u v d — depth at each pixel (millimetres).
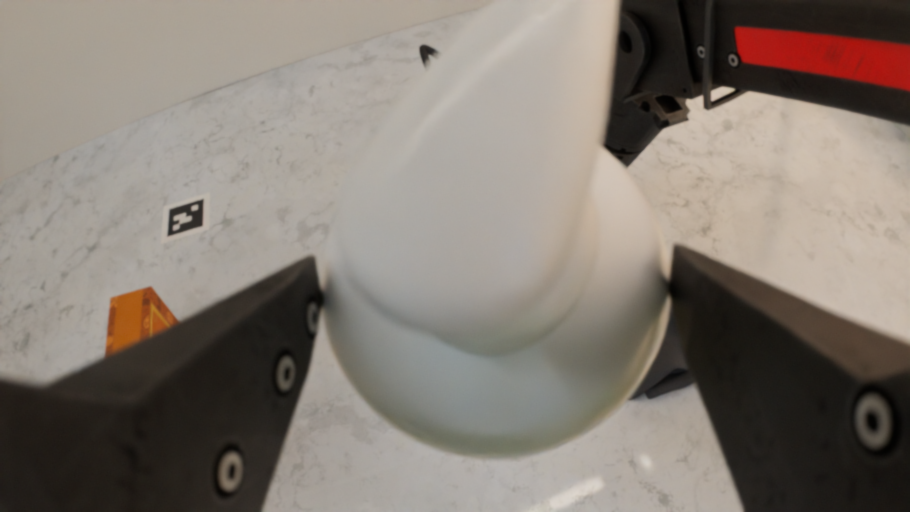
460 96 58
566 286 82
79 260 619
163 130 751
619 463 440
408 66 781
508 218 56
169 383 67
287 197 647
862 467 56
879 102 190
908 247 535
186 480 69
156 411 64
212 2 703
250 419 86
